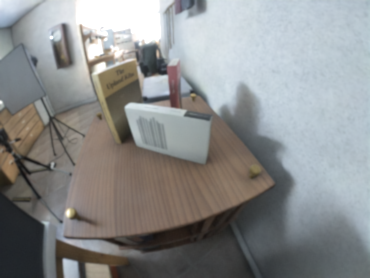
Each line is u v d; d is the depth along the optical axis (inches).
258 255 18.86
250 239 22.09
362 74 3.07
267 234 16.77
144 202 9.64
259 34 11.88
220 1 15.11
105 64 132.32
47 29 45.05
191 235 16.07
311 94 8.53
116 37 181.68
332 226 6.01
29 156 48.86
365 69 2.64
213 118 18.34
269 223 16.46
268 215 16.78
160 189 10.58
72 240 23.91
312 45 6.55
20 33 30.17
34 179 37.74
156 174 11.73
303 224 10.01
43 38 47.54
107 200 9.53
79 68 77.48
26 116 50.70
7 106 18.32
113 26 172.25
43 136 64.31
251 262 20.55
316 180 9.00
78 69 77.58
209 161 12.72
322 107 7.70
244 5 11.49
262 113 15.91
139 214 8.84
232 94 21.57
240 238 25.65
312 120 9.06
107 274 15.49
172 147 12.54
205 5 19.36
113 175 11.53
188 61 37.87
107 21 161.78
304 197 10.44
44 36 47.07
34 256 3.41
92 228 7.45
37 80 22.50
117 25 173.73
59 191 36.24
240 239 25.67
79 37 63.71
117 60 216.15
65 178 41.26
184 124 10.34
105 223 7.97
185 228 16.92
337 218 5.71
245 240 24.19
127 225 8.09
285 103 11.93
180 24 35.45
